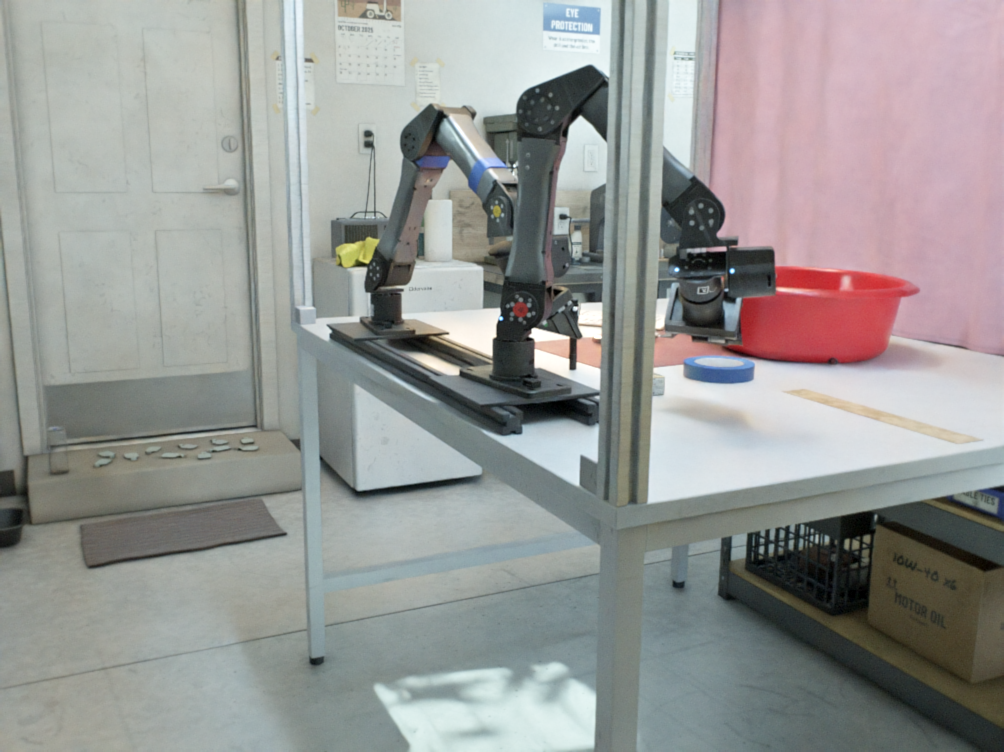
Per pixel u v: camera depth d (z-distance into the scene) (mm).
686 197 1247
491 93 4032
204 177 3655
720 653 2418
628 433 968
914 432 1281
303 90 2077
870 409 1403
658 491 1033
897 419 1347
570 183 4270
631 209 921
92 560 2931
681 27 4362
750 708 2170
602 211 4140
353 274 3334
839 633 2337
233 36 3607
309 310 2133
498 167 1573
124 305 3619
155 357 3705
